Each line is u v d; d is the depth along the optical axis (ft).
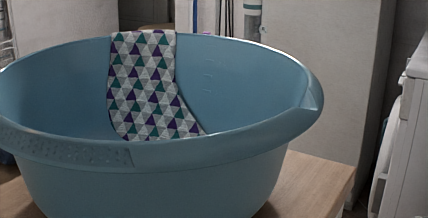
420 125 3.407
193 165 0.912
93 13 10.541
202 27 7.922
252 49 1.663
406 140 3.510
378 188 3.964
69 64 1.658
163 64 1.802
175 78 1.820
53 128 1.603
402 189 3.660
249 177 1.120
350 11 5.149
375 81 5.557
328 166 1.711
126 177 0.981
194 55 1.789
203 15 7.828
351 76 5.413
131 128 1.817
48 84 1.578
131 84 1.800
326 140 5.882
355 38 5.228
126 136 1.803
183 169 0.909
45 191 1.103
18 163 1.164
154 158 0.897
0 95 1.290
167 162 0.899
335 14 5.260
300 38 5.605
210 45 1.763
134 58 1.783
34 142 0.934
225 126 1.775
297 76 1.421
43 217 1.375
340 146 5.801
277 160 1.215
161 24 10.677
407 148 3.526
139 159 0.893
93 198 1.032
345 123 5.659
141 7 14.278
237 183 1.099
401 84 3.805
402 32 6.150
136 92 1.811
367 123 5.669
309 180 1.617
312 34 5.503
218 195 1.083
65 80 1.645
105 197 1.023
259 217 1.411
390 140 4.013
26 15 8.851
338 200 1.511
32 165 1.068
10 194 1.484
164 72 1.806
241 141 0.957
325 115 5.773
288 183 1.599
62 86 1.636
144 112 1.825
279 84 1.533
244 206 1.177
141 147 0.905
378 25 5.039
